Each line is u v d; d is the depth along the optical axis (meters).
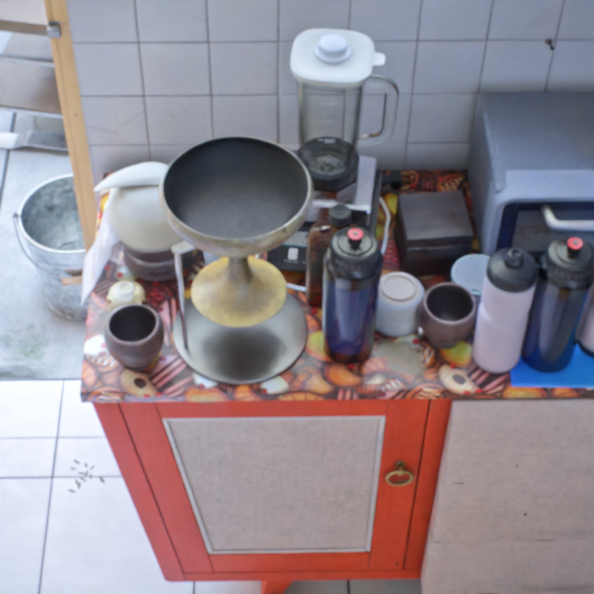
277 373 1.929
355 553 2.337
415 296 1.951
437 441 2.061
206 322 1.990
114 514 2.741
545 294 1.814
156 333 1.879
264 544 2.313
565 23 2.016
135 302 1.975
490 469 2.053
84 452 2.842
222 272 1.890
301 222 1.716
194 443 2.059
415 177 2.214
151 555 2.679
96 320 2.001
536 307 1.850
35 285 3.155
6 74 3.416
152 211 1.928
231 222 1.808
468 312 1.962
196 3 1.971
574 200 1.911
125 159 2.219
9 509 2.746
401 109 2.146
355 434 2.049
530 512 2.174
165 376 1.932
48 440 2.861
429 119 2.164
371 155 2.225
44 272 2.964
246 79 2.088
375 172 2.048
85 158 2.400
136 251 1.995
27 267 3.193
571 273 1.772
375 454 2.095
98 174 2.245
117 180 1.931
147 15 1.986
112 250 2.097
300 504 2.210
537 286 1.826
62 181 3.026
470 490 2.137
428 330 1.919
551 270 1.788
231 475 2.134
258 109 2.138
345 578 2.409
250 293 1.876
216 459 2.096
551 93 2.056
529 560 2.310
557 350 1.893
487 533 2.205
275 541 2.306
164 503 2.188
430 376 1.938
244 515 2.234
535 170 1.939
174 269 2.038
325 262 1.811
